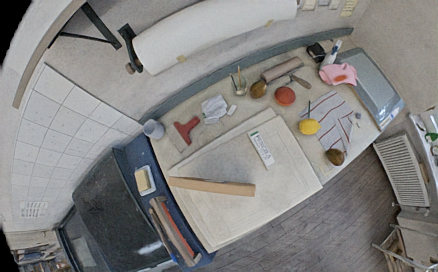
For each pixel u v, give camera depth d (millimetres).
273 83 727
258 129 656
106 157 527
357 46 840
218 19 275
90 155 497
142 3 210
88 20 122
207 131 666
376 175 1563
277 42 724
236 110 690
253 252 1361
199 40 296
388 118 706
